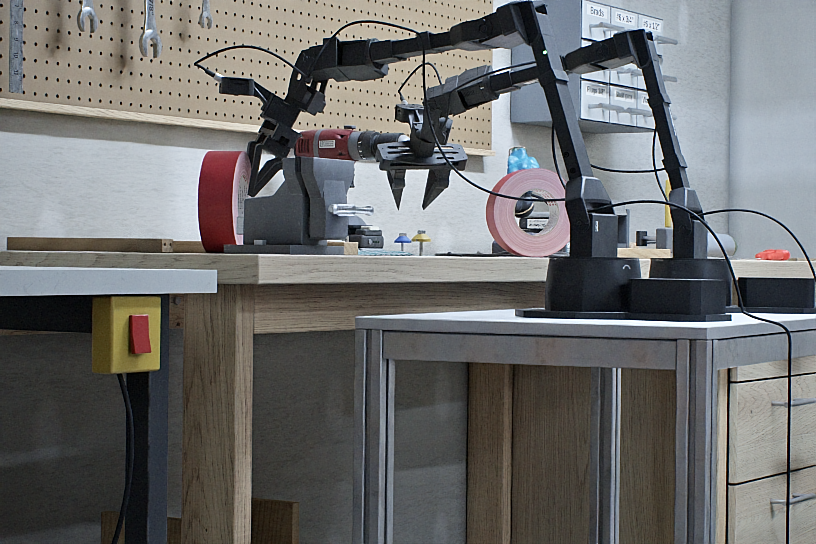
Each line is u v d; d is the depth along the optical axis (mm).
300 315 2672
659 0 5040
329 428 3777
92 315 2275
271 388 3614
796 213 5345
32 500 3074
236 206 2795
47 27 3049
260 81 3527
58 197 3116
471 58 4176
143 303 2305
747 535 3998
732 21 5445
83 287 2208
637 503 4055
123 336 2275
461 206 4195
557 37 4309
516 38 2739
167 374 2401
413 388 4038
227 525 2557
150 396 2374
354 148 3489
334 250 2699
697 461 2362
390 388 2577
